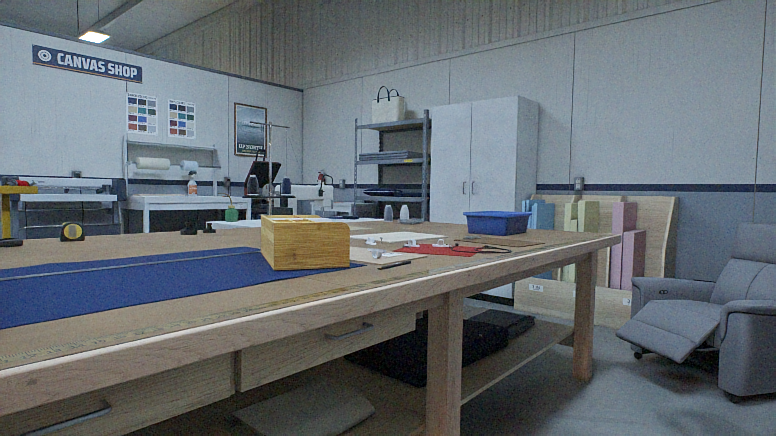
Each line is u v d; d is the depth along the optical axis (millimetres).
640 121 3706
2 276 1041
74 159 4434
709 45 3392
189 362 667
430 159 4643
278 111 6190
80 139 4463
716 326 2281
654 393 2311
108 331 657
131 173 4828
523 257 1530
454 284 1208
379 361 1821
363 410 1454
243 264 1263
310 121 6401
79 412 638
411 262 1354
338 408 1422
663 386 2398
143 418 704
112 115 4665
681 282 2800
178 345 653
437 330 1401
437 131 4457
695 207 3480
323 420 1357
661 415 2080
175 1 7430
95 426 654
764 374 2187
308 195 3146
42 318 712
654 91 3635
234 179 5741
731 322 2205
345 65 5926
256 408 1404
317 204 3304
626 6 3757
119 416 677
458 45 4804
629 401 2216
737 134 3300
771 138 3178
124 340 619
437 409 1410
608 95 3858
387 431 1391
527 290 3860
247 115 5833
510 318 2517
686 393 2317
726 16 3321
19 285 949
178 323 700
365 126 5092
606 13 3856
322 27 6194
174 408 740
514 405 2155
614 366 2668
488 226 2306
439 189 4462
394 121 4815
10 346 589
